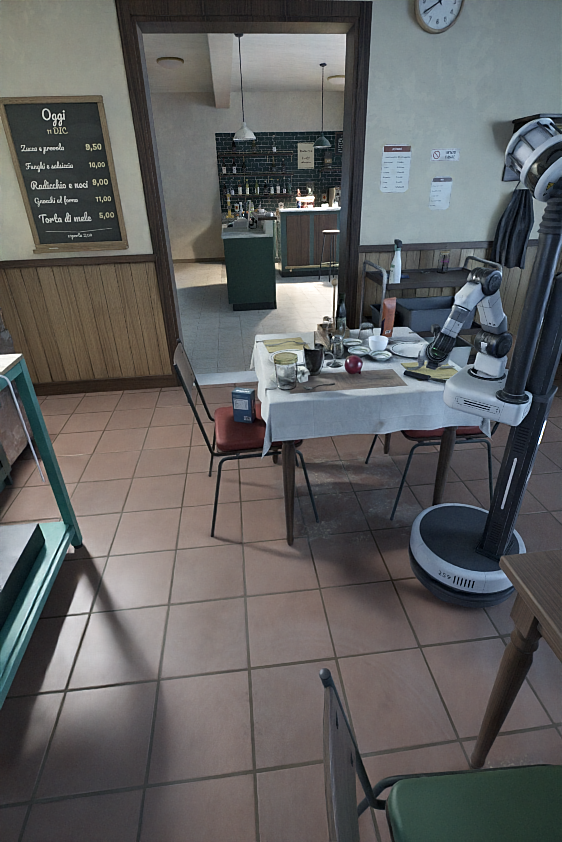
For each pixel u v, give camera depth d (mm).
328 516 2136
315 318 5313
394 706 1348
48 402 3376
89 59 2547
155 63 6232
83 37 2497
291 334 2252
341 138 8776
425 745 1252
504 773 803
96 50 2531
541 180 991
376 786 873
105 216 2934
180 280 7750
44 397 3460
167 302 3251
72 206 2883
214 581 1799
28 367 3372
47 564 1701
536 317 1127
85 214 2914
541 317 1130
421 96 2827
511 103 2902
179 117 8326
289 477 1772
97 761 1234
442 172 3057
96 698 1390
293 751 1247
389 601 1692
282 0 2512
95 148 2746
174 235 9298
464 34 2695
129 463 2591
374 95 2795
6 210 2861
